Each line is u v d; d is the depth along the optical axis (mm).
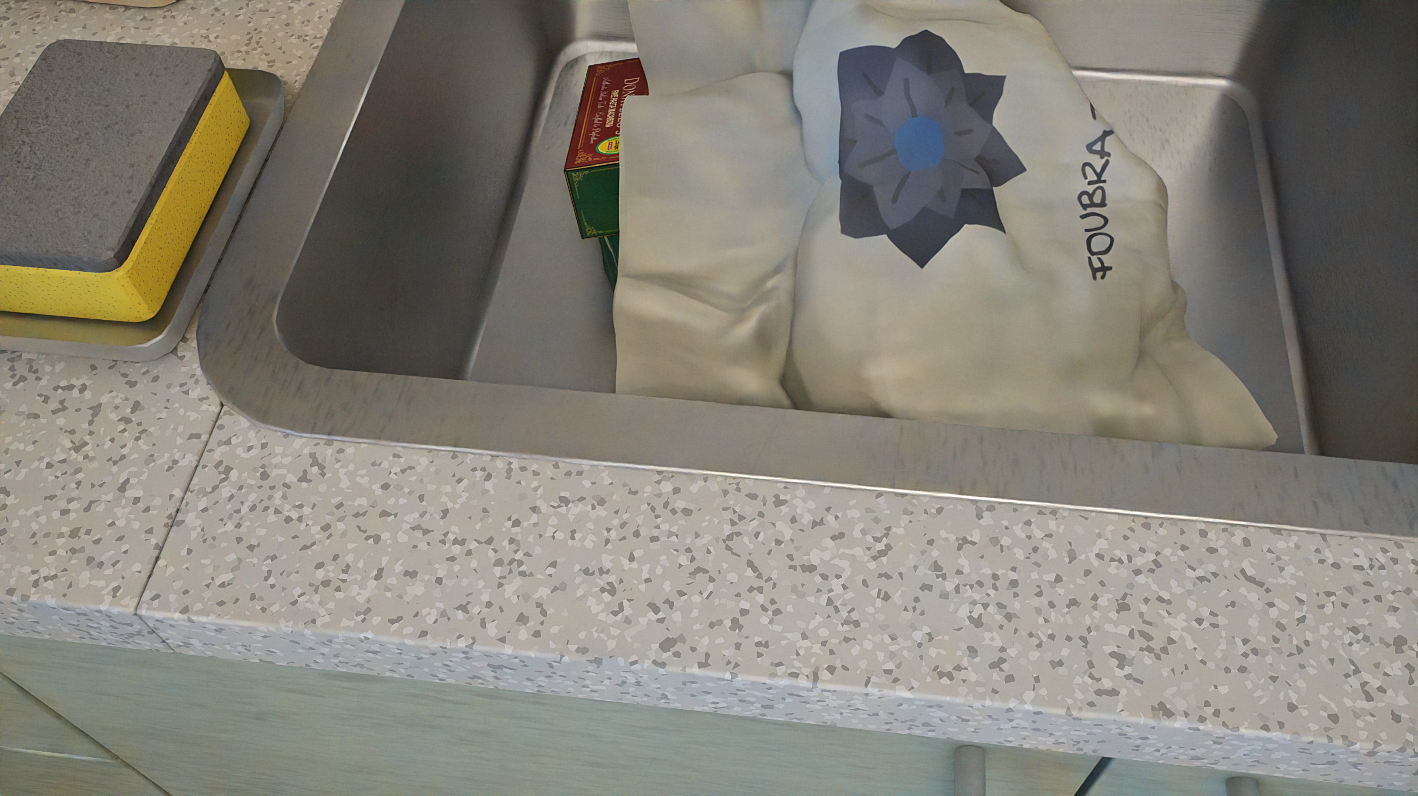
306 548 342
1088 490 344
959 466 349
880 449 353
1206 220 627
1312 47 598
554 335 596
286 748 481
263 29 470
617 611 329
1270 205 630
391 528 345
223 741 483
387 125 469
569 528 343
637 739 418
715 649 322
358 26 467
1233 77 678
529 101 669
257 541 344
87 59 408
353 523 346
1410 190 481
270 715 447
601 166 551
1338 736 305
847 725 337
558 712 404
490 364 587
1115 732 316
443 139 534
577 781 469
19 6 481
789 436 357
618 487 350
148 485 355
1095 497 343
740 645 322
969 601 328
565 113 685
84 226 365
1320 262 564
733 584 332
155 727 479
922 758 397
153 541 344
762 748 409
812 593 330
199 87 398
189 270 396
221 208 411
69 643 407
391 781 503
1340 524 336
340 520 347
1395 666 315
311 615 330
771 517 344
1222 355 579
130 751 514
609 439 358
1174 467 347
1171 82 685
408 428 362
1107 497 343
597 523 344
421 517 347
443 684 395
